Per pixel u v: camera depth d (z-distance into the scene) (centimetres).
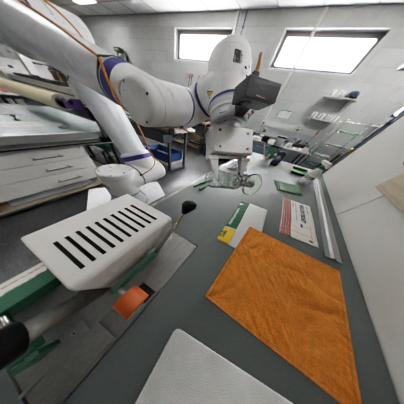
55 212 129.6
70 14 37.2
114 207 27.9
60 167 114.2
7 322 21.1
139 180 64.0
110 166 58.0
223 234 46.7
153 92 21.6
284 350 25.9
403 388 23.9
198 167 270.4
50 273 26.6
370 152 82.4
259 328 27.9
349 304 34.6
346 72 186.1
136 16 253.3
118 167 58.4
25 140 85.8
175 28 238.0
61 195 131.7
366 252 44.7
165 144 359.6
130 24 267.1
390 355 27.3
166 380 20.9
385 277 36.3
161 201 55.8
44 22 24.2
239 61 24.2
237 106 24.7
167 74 298.5
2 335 15.8
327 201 79.6
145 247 27.0
